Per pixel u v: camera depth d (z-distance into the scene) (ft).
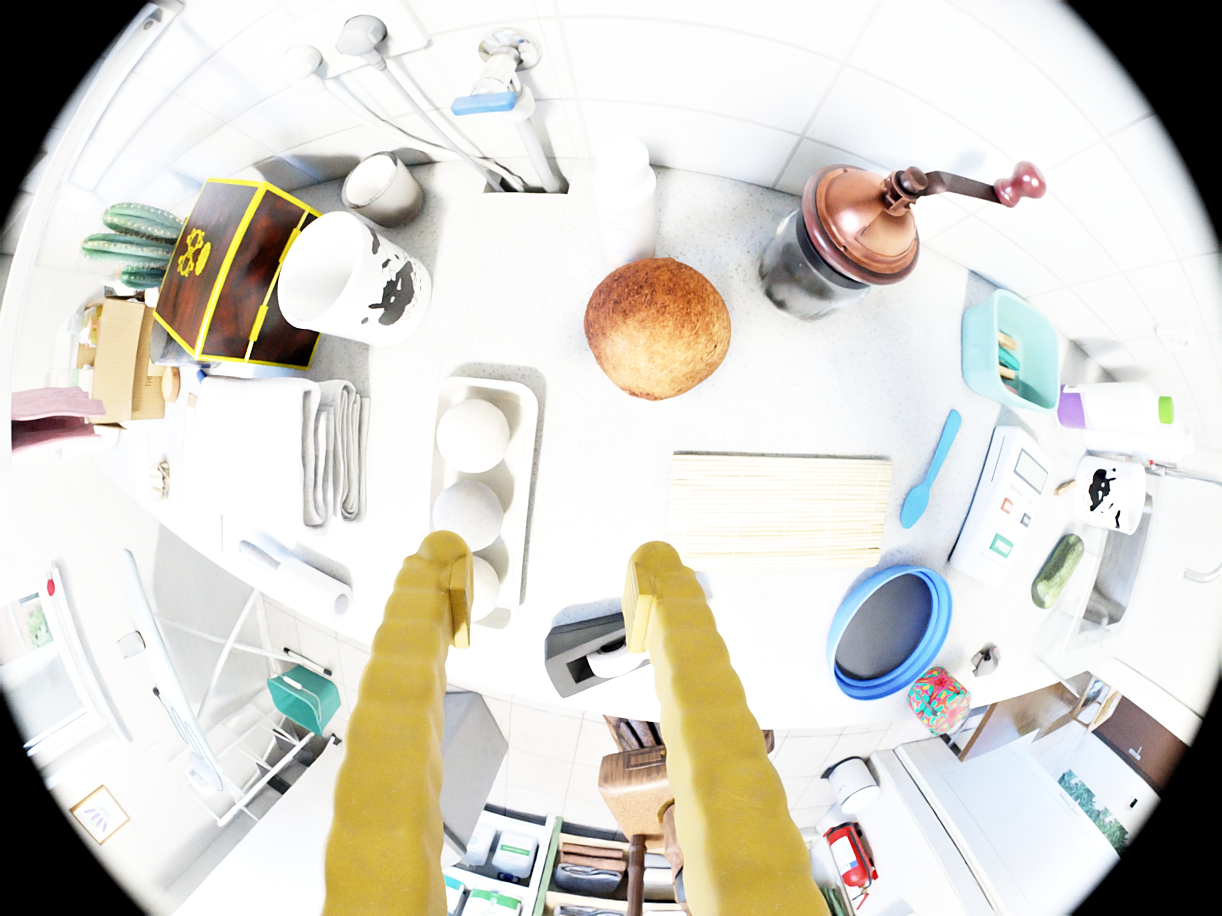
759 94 0.680
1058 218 0.483
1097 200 0.285
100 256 0.438
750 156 0.969
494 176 1.244
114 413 1.012
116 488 2.148
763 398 1.206
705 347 0.881
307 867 2.239
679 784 0.279
